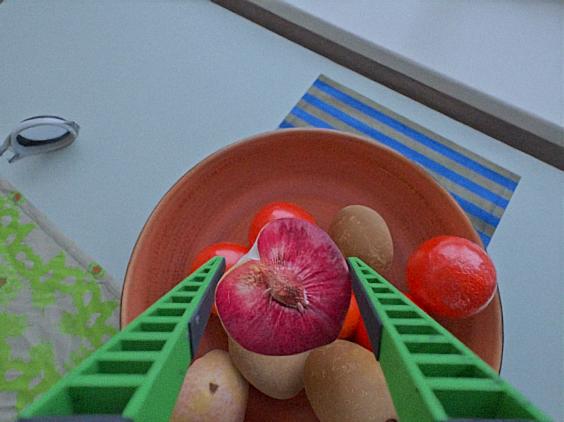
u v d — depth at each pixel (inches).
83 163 12.86
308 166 11.54
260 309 5.14
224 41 15.05
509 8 14.18
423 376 3.23
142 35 15.19
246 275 5.28
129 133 13.34
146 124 13.49
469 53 13.34
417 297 8.56
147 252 9.79
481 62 13.17
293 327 5.12
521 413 2.70
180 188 10.35
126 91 14.08
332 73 14.37
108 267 11.41
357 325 8.86
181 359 3.65
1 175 12.69
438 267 7.91
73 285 11.17
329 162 11.43
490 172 12.59
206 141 13.19
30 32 15.26
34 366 10.31
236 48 14.90
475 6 14.25
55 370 10.26
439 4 14.31
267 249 5.44
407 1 14.39
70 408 2.92
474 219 11.93
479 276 7.62
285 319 5.14
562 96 12.56
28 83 14.23
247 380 9.14
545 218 11.97
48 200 12.31
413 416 2.95
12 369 10.28
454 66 13.11
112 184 12.53
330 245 5.59
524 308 10.87
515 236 11.73
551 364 10.29
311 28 14.71
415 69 13.42
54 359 10.37
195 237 10.80
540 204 12.16
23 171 12.74
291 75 14.35
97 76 14.36
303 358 8.40
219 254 8.91
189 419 7.89
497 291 9.04
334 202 11.62
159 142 13.18
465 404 2.90
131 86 14.17
